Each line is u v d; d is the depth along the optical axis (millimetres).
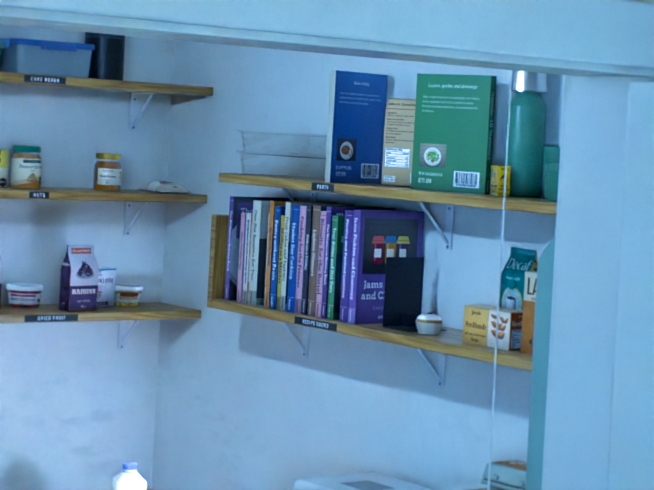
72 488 4716
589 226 2035
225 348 4613
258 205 4185
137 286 4714
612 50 1914
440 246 3975
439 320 3765
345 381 4223
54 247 4648
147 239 4822
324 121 4317
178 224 4803
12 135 4557
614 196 2007
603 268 2017
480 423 3856
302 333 4359
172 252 4821
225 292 4278
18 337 4596
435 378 3974
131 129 4775
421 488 3874
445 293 3957
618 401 1938
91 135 4700
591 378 2026
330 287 3963
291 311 4072
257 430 4492
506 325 3566
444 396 3949
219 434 4622
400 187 3878
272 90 4487
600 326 2018
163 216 4851
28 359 4617
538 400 2257
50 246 4640
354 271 3897
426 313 4004
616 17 1916
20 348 4601
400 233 3965
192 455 4716
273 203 4138
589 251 2034
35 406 4636
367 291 3914
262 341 4487
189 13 1579
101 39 4584
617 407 1939
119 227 4766
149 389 4849
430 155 3795
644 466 1913
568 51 1874
